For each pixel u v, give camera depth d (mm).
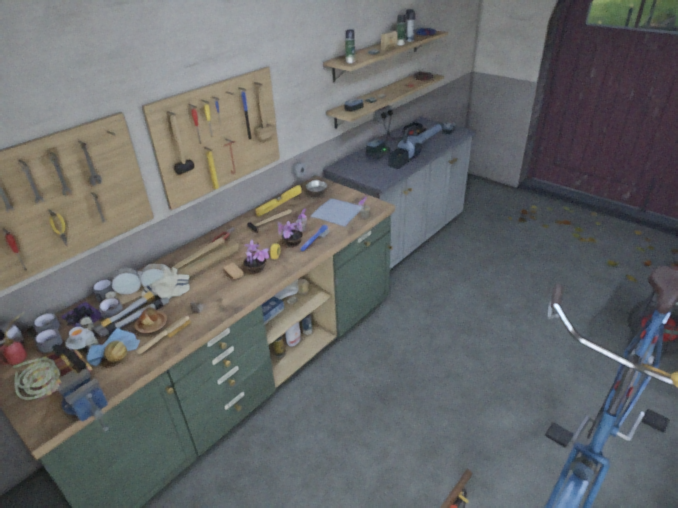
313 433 2862
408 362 3273
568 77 4606
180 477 2671
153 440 2346
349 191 3412
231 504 2540
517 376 3143
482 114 5029
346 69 3173
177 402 2373
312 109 3367
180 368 2310
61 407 2009
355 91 3643
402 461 2698
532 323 3525
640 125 4395
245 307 2470
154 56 2401
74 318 2426
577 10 4307
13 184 2114
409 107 4263
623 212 4686
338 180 3638
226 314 2431
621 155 4615
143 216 2650
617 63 4296
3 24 1904
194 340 2293
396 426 2879
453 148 4018
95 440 2082
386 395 3062
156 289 2539
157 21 2351
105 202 2459
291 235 2868
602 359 3230
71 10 2061
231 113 2844
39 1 1965
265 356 2786
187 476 2674
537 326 3498
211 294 2561
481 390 3065
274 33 2896
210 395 2545
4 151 2044
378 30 3592
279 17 2882
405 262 4173
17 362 2206
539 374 3149
